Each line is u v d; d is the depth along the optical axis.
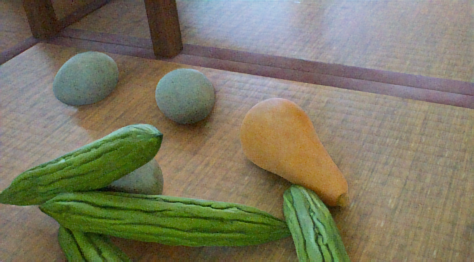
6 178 0.539
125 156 0.379
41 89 0.690
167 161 0.541
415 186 0.480
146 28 0.831
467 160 0.505
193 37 0.788
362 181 0.492
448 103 0.586
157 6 0.690
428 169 0.498
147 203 0.410
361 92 0.621
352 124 0.569
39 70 0.737
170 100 0.558
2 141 0.596
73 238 0.419
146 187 0.442
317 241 0.389
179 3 0.908
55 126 0.613
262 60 0.706
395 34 0.742
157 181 0.452
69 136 0.593
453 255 0.412
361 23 0.781
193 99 0.553
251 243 0.423
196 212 0.410
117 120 0.613
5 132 0.611
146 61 0.733
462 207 0.454
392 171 0.500
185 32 0.806
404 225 0.442
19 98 0.675
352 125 0.567
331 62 0.689
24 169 0.549
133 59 0.742
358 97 0.612
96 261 0.390
